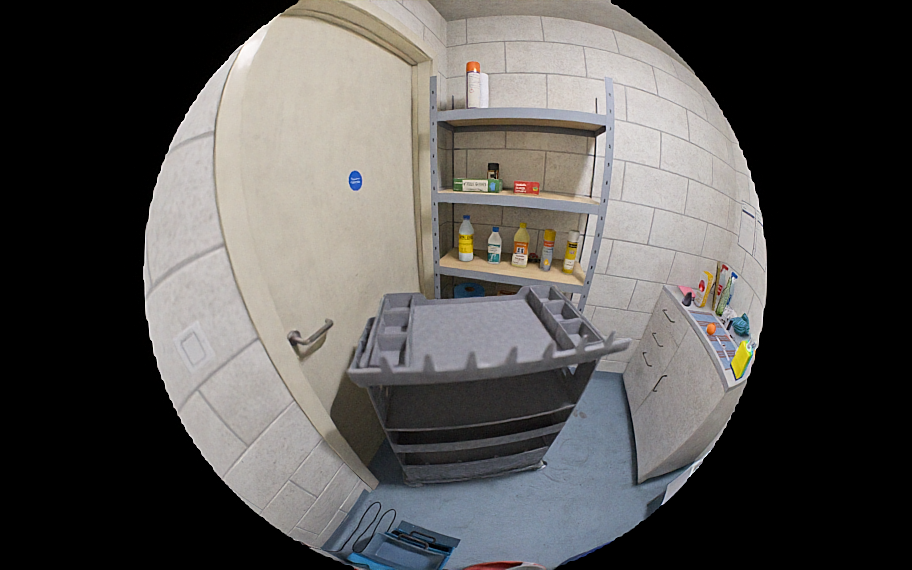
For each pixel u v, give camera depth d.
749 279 0.555
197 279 0.256
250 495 0.218
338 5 0.306
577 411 1.315
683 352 0.776
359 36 0.542
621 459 0.902
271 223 0.493
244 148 0.362
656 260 1.089
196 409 0.198
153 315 0.127
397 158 0.996
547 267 1.134
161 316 0.157
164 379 0.109
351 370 0.396
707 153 0.692
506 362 0.418
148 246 0.108
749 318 0.503
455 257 1.329
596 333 0.590
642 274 1.153
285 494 0.367
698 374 0.599
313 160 0.580
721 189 0.722
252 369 0.381
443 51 0.978
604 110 0.896
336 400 0.792
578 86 0.889
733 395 0.310
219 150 0.242
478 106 0.875
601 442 1.059
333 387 0.777
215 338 0.295
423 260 1.362
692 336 0.730
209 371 0.268
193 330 0.241
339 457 0.659
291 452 0.453
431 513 0.773
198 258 0.258
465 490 0.904
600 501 0.686
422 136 1.070
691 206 0.882
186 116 0.100
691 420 0.512
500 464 0.831
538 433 0.712
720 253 0.863
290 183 0.525
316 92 0.503
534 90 0.981
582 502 0.722
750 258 0.545
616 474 0.818
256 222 0.449
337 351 0.795
